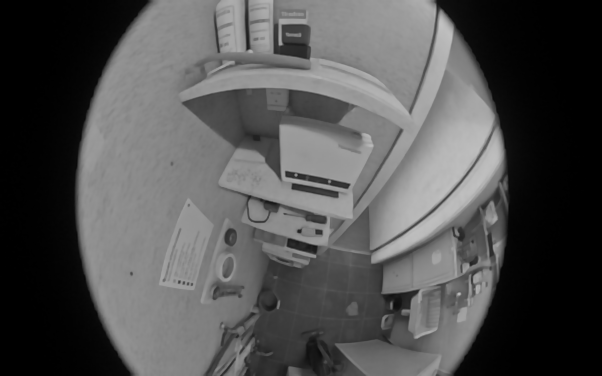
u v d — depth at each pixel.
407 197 0.983
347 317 1.194
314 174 0.317
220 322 0.429
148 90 0.074
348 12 0.114
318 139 0.240
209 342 0.313
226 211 0.454
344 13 0.120
